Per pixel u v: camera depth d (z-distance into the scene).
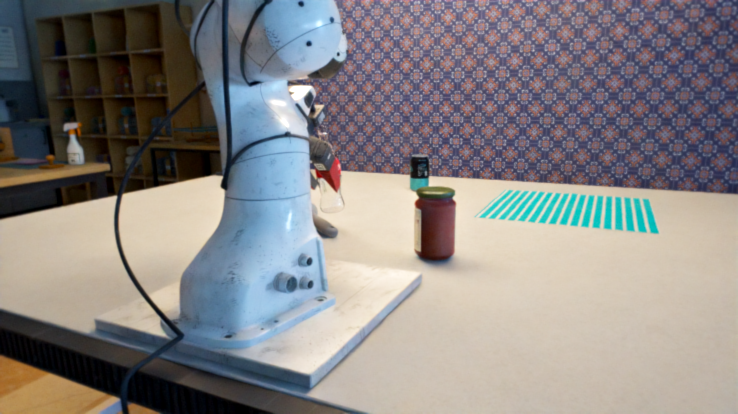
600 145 1.493
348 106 1.823
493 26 1.550
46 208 4.926
